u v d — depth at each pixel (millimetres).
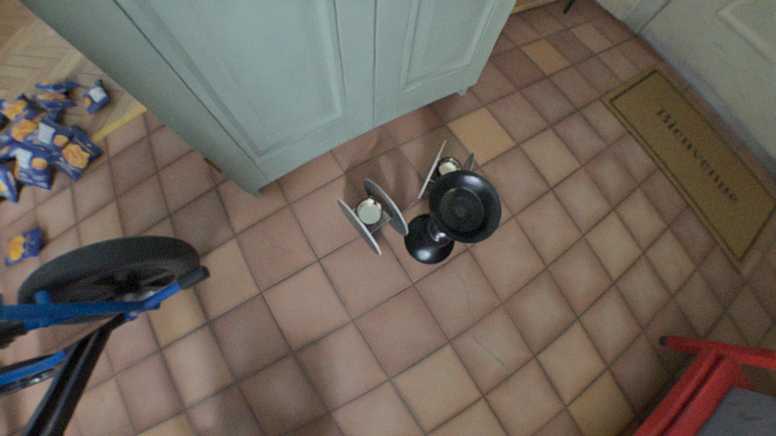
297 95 396
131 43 198
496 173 662
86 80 758
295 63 337
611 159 686
